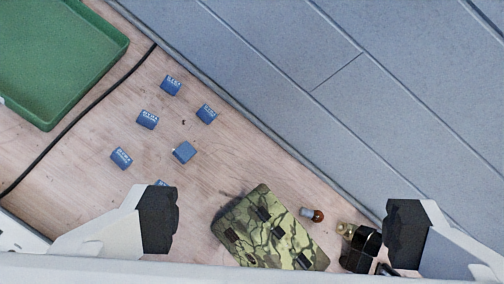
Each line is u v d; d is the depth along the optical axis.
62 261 0.095
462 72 0.491
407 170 0.660
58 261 0.095
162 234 0.132
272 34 0.585
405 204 0.134
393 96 0.565
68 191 0.558
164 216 0.129
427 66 0.507
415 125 0.584
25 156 0.548
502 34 0.440
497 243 0.687
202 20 0.630
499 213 0.634
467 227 0.693
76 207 0.556
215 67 0.696
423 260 0.128
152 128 0.634
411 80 0.532
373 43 0.519
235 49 0.642
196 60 0.706
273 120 0.728
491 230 0.670
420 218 0.127
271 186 0.711
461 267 0.115
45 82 0.589
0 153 0.536
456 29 0.456
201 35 0.655
